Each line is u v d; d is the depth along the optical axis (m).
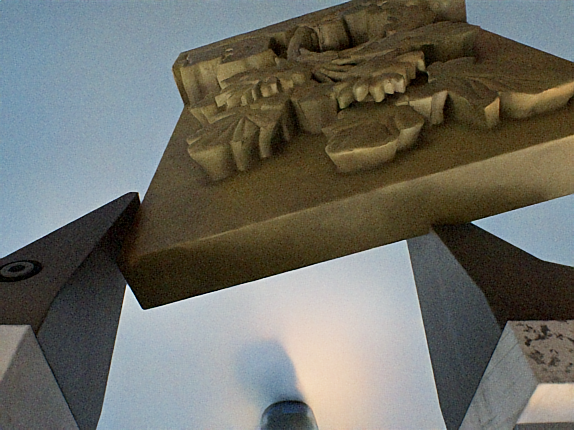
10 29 0.401
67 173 0.417
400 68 0.126
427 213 0.107
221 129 0.132
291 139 0.140
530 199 0.108
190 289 0.112
